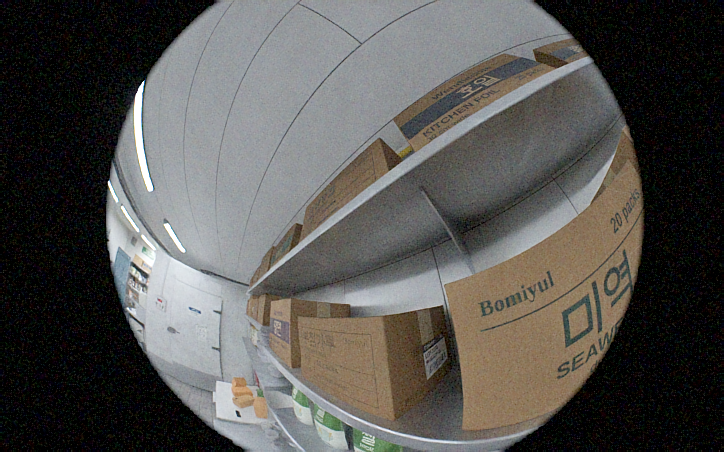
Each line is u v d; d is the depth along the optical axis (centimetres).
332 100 46.7
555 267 6.6
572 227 6.2
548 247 7.7
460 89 22.2
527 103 10.9
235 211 87.1
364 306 49.5
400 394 10.8
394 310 41.3
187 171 49.4
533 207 25.1
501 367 5.9
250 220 97.6
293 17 16.3
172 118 21.1
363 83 42.7
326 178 77.3
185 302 102.3
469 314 10.5
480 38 22.7
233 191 72.6
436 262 39.4
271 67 30.3
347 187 37.0
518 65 12.6
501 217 30.9
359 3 16.3
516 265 9.4
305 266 49.1
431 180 22.8
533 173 21.6
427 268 40.4
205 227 97.2
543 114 11.2
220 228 101.3
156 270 71.3
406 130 28.8
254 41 18.7
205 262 181.5
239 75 27.4
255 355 64.7
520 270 9.0
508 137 16.0
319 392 14.9
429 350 18.8
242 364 125.5
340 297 59.8
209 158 50.4
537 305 6.7
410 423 6.6
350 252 41.5
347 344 18.1
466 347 9.1
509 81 14.1
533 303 7.0
